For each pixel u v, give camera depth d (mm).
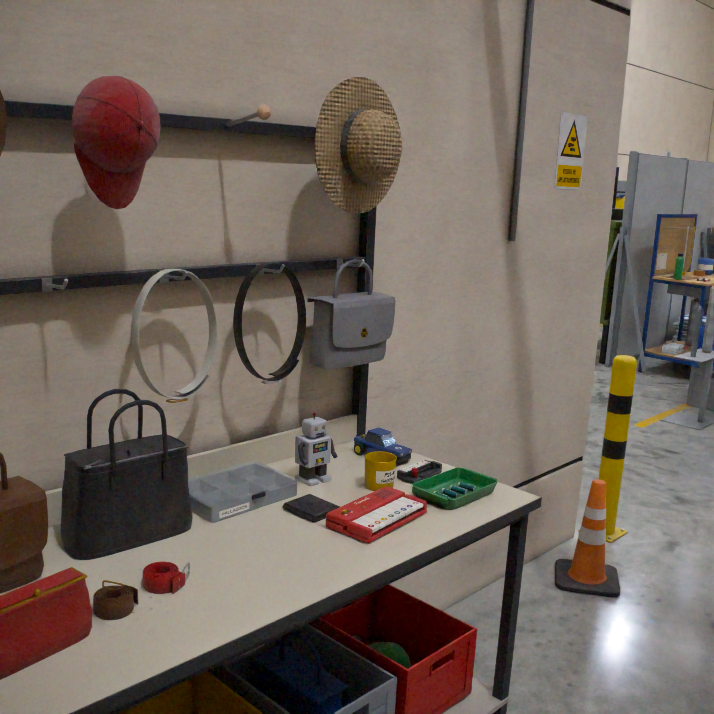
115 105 1549
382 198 2266
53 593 1330
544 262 3215
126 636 1418
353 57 2276
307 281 2318
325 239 2337
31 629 1313
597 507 3360
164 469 1753
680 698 2671
